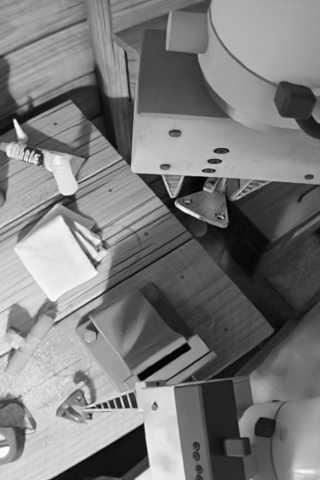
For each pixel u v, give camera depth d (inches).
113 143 40.00
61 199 26.90
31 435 20.74
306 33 4.64
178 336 18.71
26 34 25.65
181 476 12.36
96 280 24.62
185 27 6.18
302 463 9.88
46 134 29.23
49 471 19.93
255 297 59.33
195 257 25.28
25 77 28.66
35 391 21.80
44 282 23.81
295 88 5.61
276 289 59.85
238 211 51.22
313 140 8.19
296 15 4.44
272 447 10.50
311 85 5.67
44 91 31.17
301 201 50.49
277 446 10.43
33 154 27.45
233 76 6.25
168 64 7.69
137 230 26.01
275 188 51.21
